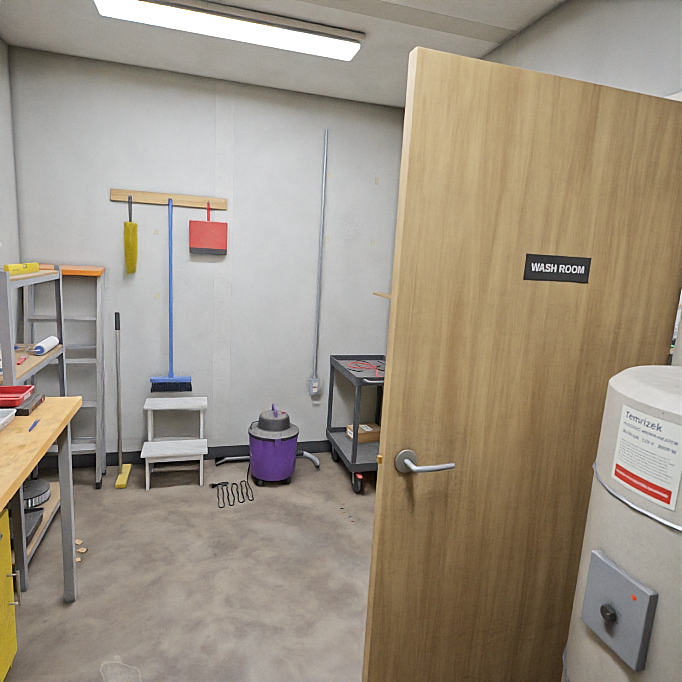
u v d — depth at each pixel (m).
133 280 3.141
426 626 1.405
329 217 3.430
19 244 2.920
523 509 1.435
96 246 3.044
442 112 1.131
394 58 2.597
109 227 3.045
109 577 2.208
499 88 1.163
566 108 1.228
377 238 3.560
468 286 1.239
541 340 1.340
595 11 1.801
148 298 3.188
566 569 1.535
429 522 1.340
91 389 3.192
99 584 2.160
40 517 2.306
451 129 1.146
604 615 1.036
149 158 3.037
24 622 1.923
